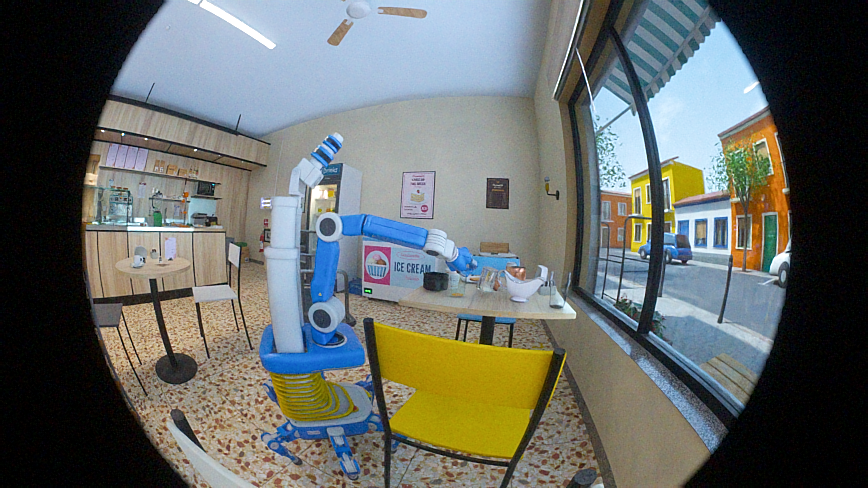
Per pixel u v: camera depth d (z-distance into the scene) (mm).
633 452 300
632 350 670
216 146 3076
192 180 2915
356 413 715
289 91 3016
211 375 786
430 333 2279
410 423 533
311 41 1938
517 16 1604
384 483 477
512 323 1465
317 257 738
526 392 351
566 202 1944
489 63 2577
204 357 913
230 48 1436
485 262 1934
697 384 232
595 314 1198
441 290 1083
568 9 866
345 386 894
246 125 3894
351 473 453
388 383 1352
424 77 3048
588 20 781
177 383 480
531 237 3321
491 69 2711
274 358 562
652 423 310
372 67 2736
